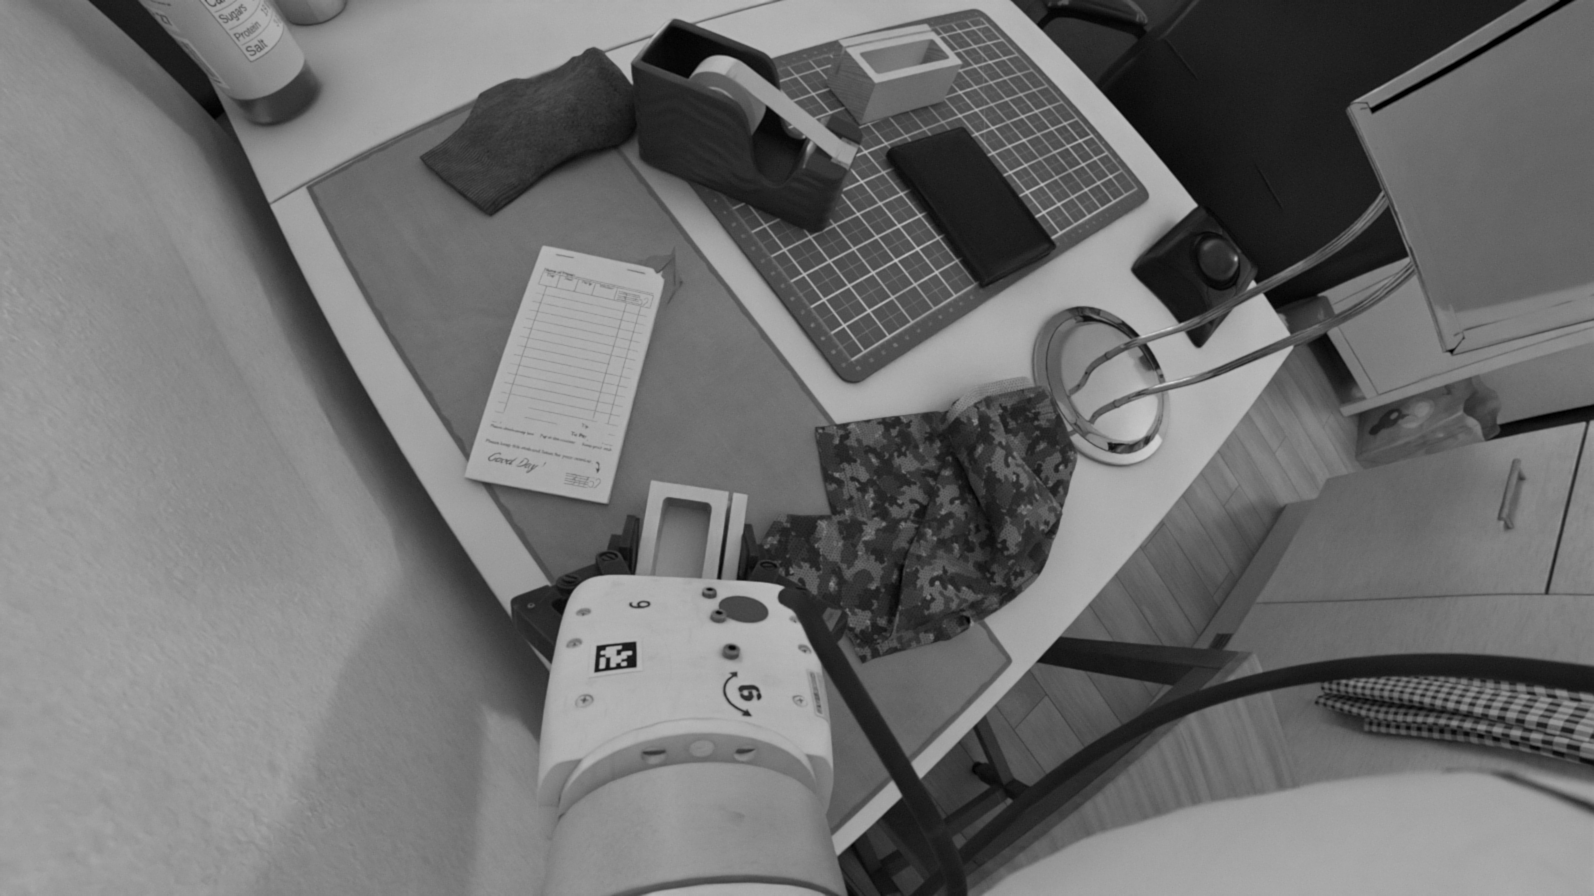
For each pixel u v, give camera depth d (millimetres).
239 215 317
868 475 343
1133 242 453
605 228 341
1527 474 753
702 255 352
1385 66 453
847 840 297
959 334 385
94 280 146
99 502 109
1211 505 1352
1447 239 171
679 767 110
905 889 983
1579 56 148
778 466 334
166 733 94
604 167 351
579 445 302
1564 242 146
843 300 365
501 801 212
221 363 206
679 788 105
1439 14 413
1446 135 170
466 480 293
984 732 945
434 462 291
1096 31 825
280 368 266
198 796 92
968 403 339
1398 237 497
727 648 166
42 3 226
